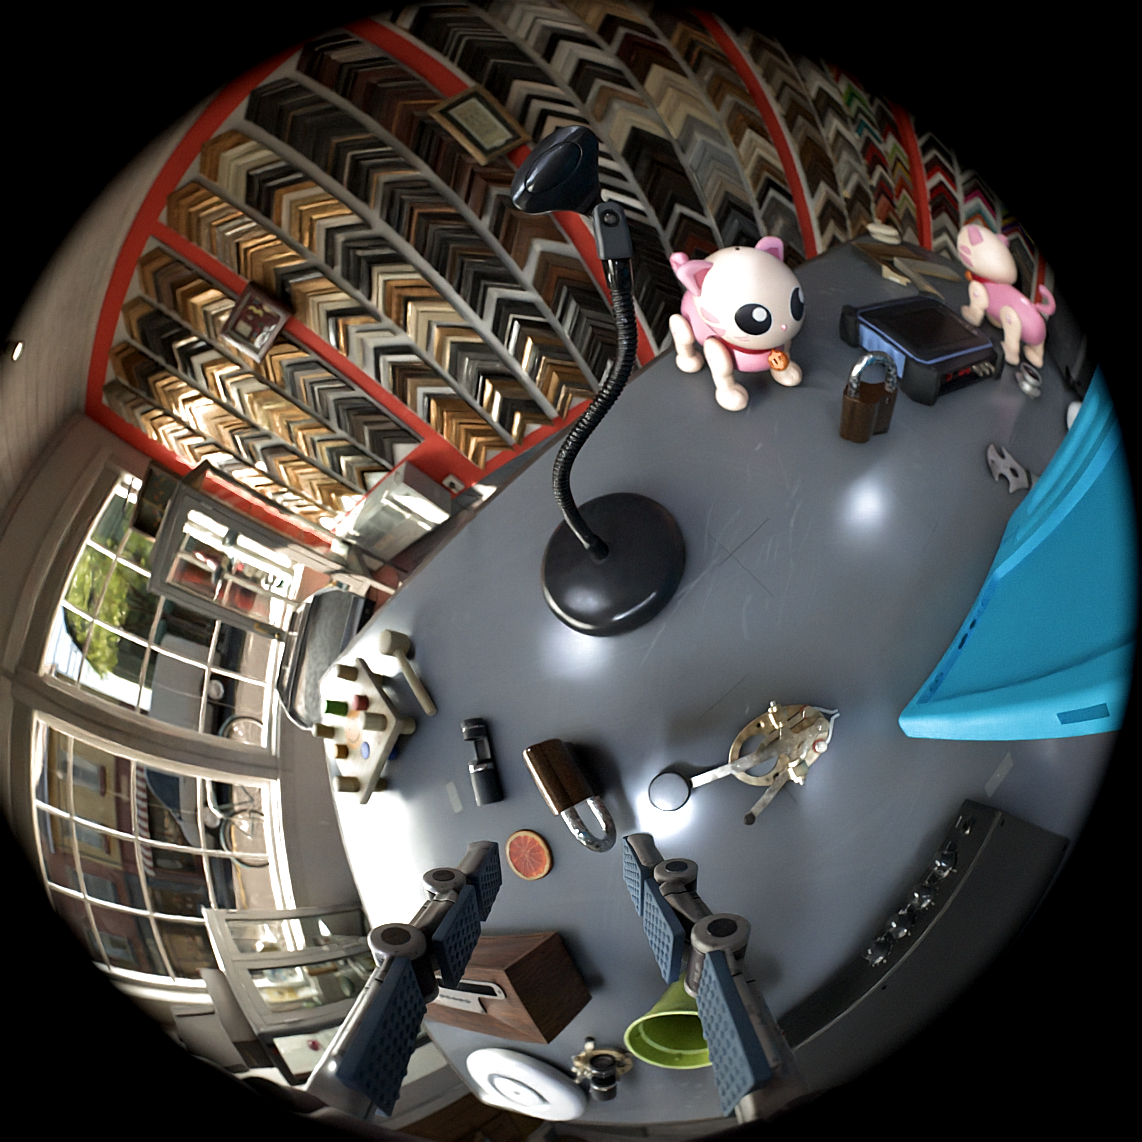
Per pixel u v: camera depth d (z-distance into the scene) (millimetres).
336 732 463
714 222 753
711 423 362
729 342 268
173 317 518
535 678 366
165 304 432
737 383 331
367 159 390
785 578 261
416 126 326
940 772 113
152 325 457
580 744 309
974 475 147
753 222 707
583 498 426
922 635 166
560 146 65
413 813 380
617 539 346
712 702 260
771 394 326
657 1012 93
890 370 164
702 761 244
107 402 528
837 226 567
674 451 377
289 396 1151
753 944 136
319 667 974
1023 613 59
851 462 248
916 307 167
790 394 311
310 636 1110
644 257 936
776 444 305
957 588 150
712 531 317
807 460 279
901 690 166
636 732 286
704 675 273
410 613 537
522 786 321
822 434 275
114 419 645
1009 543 96
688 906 62
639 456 403
